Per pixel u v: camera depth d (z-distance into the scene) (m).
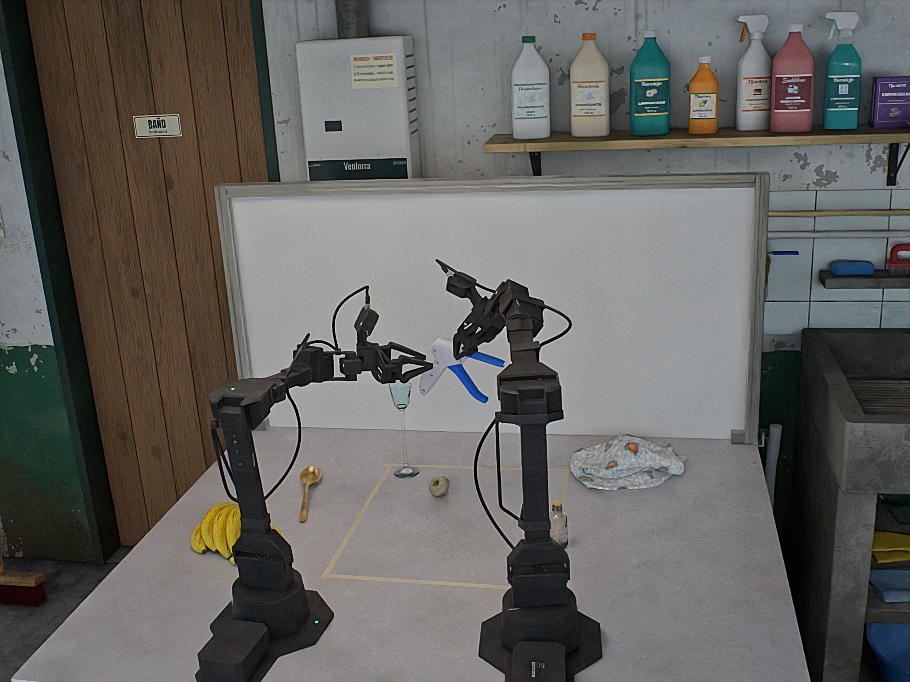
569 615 1.611
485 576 1.881
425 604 1.802
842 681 2.478
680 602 1.763
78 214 3.309
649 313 2.342
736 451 2.337
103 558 3.608
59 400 3.432
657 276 2.310
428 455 2.409
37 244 3.240
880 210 2.717
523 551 1.608
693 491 2.159
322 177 2.849
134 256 3.322
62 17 3.099
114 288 3.374
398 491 2.236
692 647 1.638
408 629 1.731
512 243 2.350
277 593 1.711
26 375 3.423
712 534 1.981
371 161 2.808
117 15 3.066
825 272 2.783
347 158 2.818
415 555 1.967
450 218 2.358
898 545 2.667
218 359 3.391
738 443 2.374
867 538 2.344
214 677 1.593
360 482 2.289
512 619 1.615
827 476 2.456
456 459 2.379
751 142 2.543
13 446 3.530
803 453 2.823
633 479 2.210
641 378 2.397
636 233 2.287
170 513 2.191
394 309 2.460
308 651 1.685
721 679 1.555
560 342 2.406
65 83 3.168
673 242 2.277
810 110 2.548
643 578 1.844
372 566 1.936
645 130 2.645
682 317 2.330
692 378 2.373
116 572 1.962
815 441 2.631
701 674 1.570
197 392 3.447
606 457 2.236
